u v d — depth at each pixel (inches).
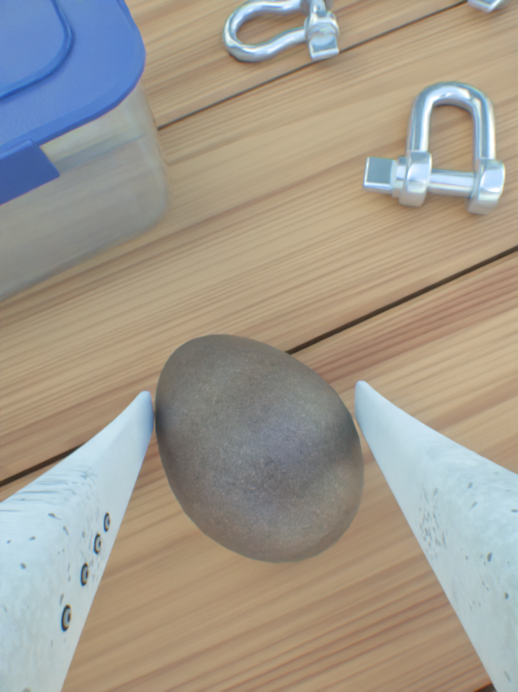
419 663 5.98
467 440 6.75
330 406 5.22
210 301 7.80
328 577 6.39
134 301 7.94
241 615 6.35
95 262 8.24
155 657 6.29
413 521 3.84
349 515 5.09
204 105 9.20
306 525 4.76
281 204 8.23
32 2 5.70
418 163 7.22
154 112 9.14
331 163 8.39
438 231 7.79
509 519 2.69
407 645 6.05
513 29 8.94
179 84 9.30
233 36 9.17
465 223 7.79
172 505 6.88
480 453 6.68
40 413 7.50
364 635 6.14
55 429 7.40
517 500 2.85
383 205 8.03
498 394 6.90
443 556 3.23
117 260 8.21
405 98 8.67
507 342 7.12
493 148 7.58
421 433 3.99
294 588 6.39
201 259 8.06
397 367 7.17
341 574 6.39
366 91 8.80
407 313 7.41
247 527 4.77
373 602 6.25
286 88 9.01
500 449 6.67
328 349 7.36
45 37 5.48
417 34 9.12
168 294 7.92
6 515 2.90
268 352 5.58
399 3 9.41
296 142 8.60
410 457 3.87
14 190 5.60
